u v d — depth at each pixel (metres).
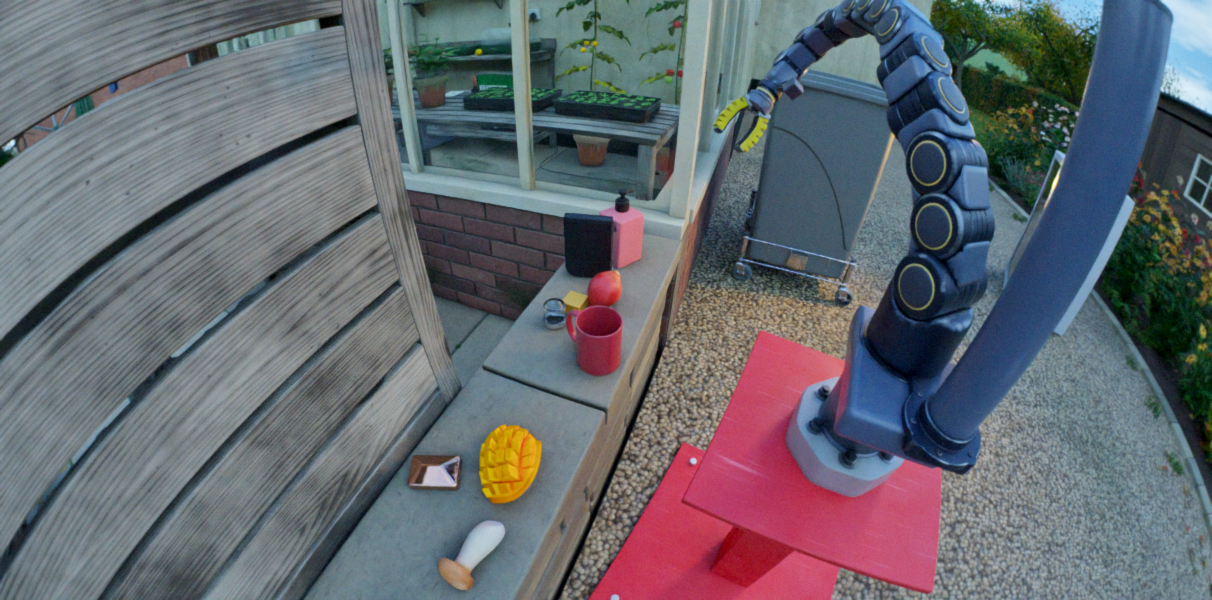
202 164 0.228
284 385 0.361
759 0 3.999
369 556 0.428
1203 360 0.634
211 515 0.254
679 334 1.471
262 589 0.303
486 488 0.518
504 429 0.561
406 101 1.274
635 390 1.139
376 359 0.487
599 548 0.858
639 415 1.185
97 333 0.155
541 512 0.513
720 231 2.097
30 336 0.095
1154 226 1.323
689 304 1.610
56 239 0.114
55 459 0.104
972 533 0.764
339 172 0.373
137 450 0.185
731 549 0.684
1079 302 1.261
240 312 0.293
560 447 0.601
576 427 0.632
